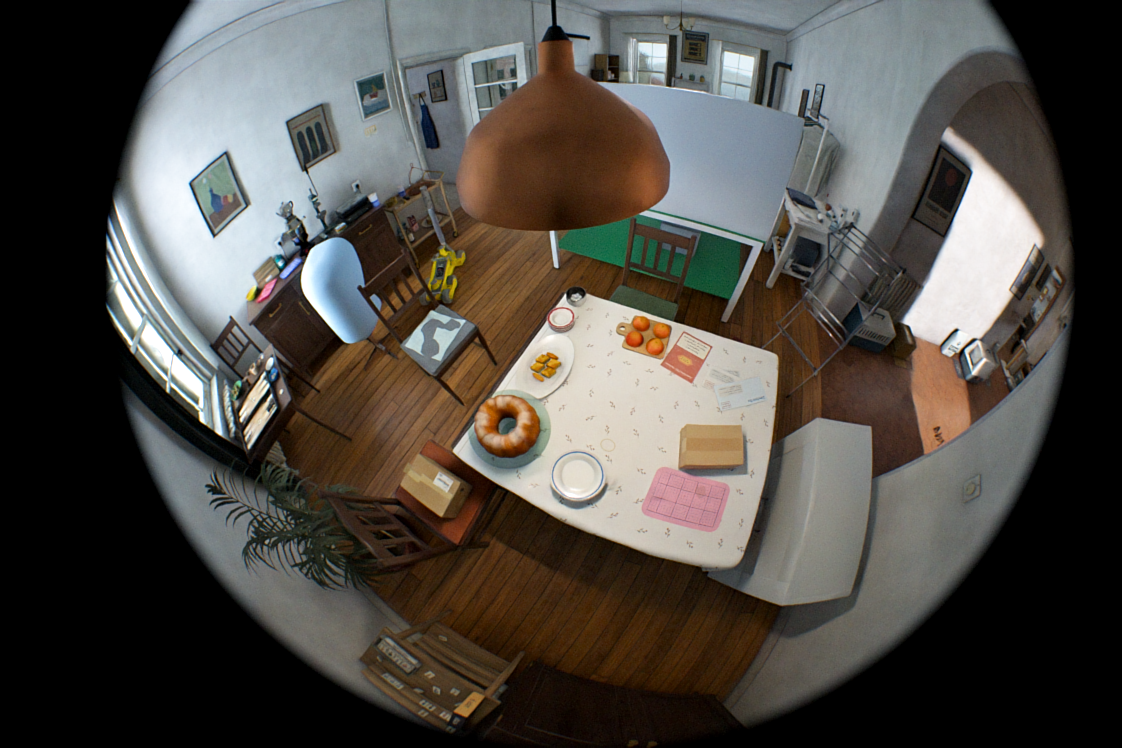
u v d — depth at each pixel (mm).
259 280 1202
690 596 703
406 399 1606
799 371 1687
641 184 316
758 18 3002
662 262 2300
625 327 1177
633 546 560
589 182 290
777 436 1359
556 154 276
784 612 418
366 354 1854
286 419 818
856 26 1070
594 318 1235
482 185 304
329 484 978
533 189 287
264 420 681
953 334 1235
